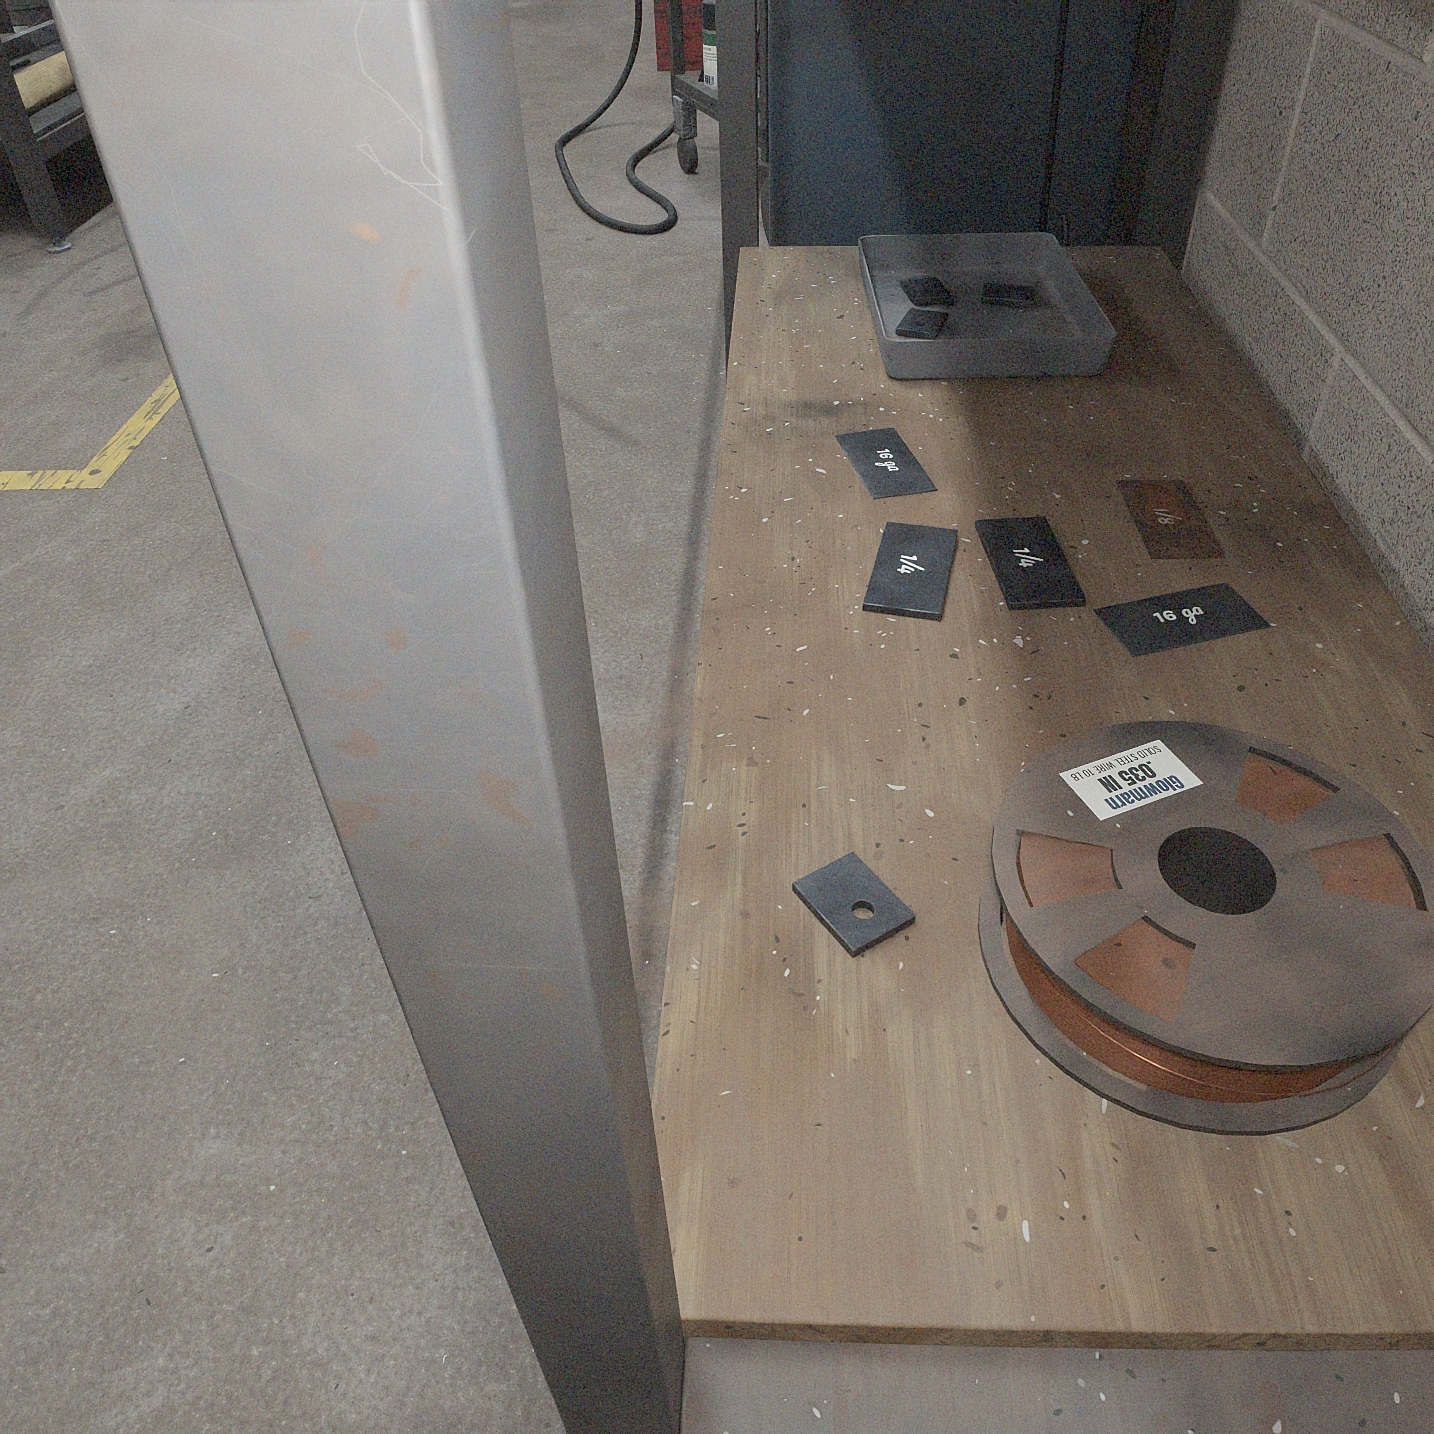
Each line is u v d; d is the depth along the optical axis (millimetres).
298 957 930
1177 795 548
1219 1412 414
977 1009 527
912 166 1302
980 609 754
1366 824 530
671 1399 389
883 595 758
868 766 648
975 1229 450
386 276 130
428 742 178
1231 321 1117
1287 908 495
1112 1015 458
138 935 950
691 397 1648
